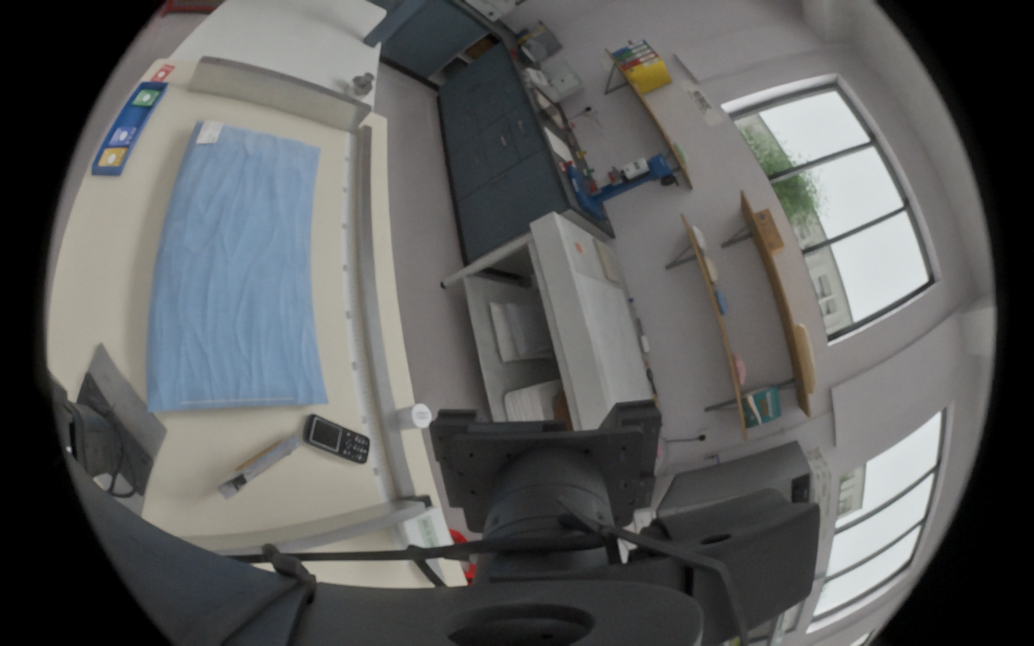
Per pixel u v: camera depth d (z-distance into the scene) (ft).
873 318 4.265
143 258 0.859
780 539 0.220
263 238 1.394
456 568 1.958
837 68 3.534
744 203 5.254
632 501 0.586
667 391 6.794
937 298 2.498
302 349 1.519
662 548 0.255
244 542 0.857
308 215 1.746
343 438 1.694
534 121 6.369
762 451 5.260
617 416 0.662
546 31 7.676
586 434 0.559
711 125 6.205
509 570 0.311
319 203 2.038
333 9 2.471
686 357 6.611
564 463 0.516
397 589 0.171
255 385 1.251
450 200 7.800
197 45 0.906
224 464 1.076
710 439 6.026
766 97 5.481
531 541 0.327
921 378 2.760
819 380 4.812
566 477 0.479
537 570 0.301
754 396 5.140
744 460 5.296
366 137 2.450
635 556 0.339
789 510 0.257
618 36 7.480
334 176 2.193
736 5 5.021
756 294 5.784
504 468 0.558
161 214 0.971
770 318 5.587
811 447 4.721
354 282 2.150
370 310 2.106
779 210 5.424
